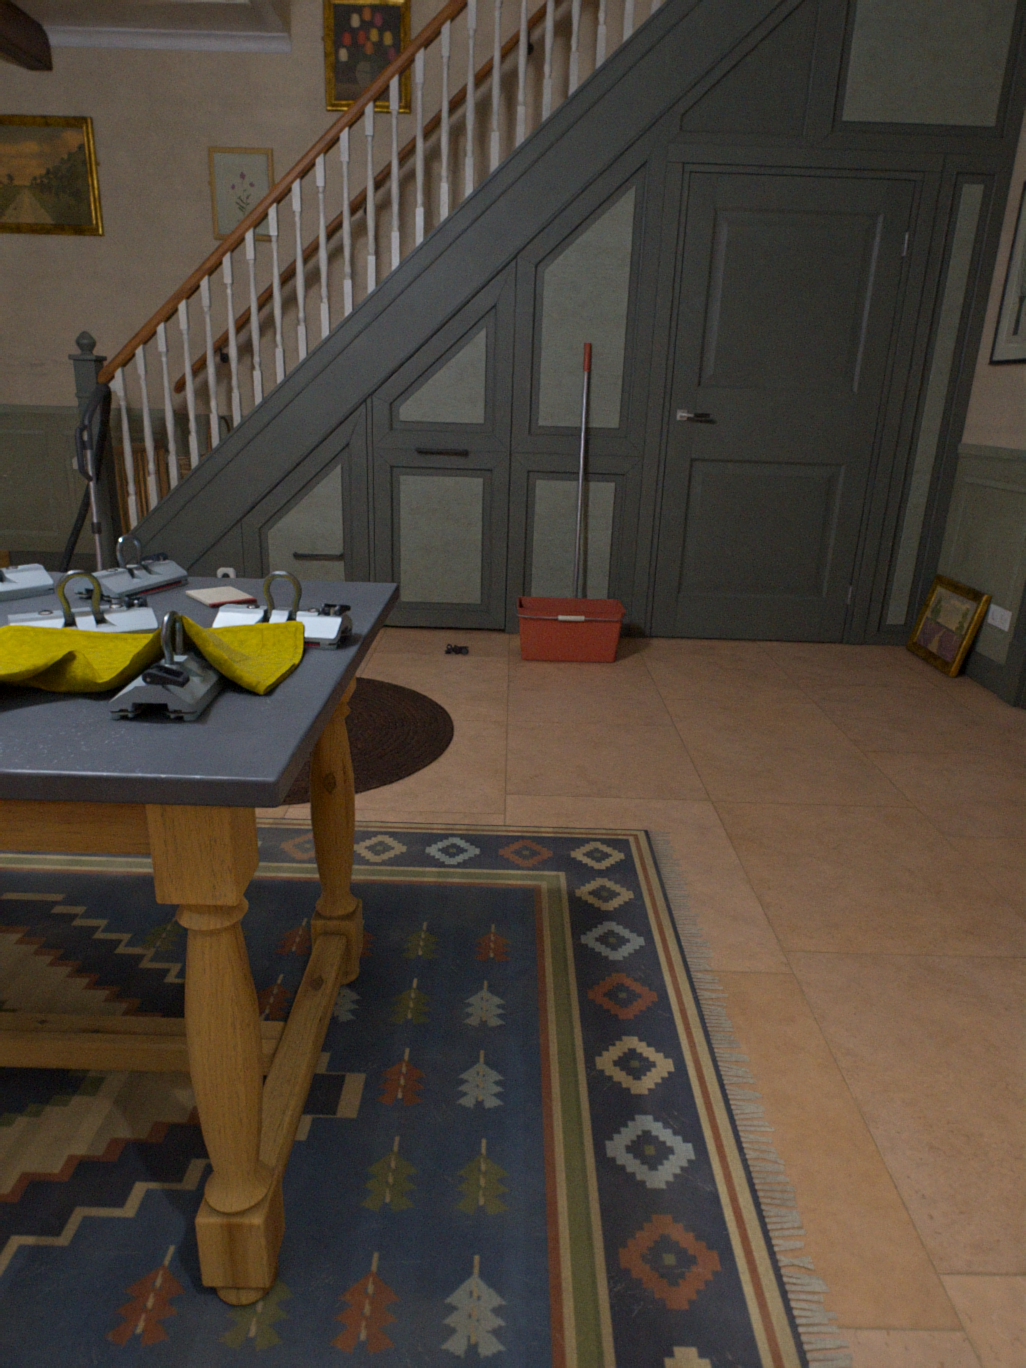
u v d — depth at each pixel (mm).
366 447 3959
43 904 1915
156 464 4897
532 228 3663
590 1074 1487
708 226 3656
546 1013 1630
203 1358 1030
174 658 962
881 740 3035
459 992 1680
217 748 831
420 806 2440
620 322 3784
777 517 4053
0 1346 1035
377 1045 1536
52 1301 1088
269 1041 1364
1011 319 3547
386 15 4325
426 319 3782
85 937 1806
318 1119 1376
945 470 3974
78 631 1118
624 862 2170
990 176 3599
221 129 4505
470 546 4107
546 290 3744
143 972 1705
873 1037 1603
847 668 3853
